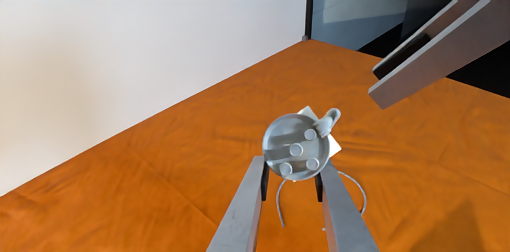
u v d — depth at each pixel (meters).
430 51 0.114
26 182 0.652
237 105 0.866
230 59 0.983
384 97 0.131
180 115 0.840
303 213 0.557
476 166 0.621
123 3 0.668
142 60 0.758
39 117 0.626
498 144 0.671
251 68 1.054
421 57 0.117
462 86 0.889
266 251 0.500
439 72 0.116
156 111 0.850
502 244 0.468
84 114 0.700
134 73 0.756
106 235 0.537
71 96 0.662
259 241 0.516
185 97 0.907
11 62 0.547
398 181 0.605
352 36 1.896
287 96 0.892
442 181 0.596
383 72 0.158
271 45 1.108
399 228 0.517
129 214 0.574
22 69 0.567
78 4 0.599
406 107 0.814
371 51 2.200
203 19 0.845
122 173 0.666
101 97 0.716
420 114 0.785
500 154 0.643
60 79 0.630
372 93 0.132
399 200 0.567
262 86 0.947
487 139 0.688
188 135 0.765
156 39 0.764
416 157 0.657
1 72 0.540
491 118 0.753
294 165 0.148
